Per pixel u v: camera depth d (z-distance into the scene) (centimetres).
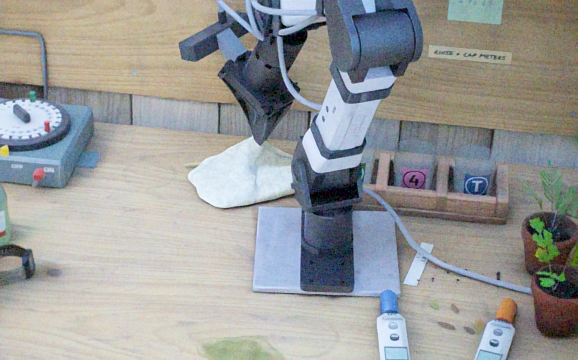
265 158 191.5
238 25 186.6
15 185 186.9
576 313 158.7
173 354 156.3
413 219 183.1
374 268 171.3
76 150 190.8
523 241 179.4
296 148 169.9
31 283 167.3
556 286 161.3
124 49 196.9
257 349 157.6
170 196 186.0
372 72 151.0
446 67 191.3
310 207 168.0
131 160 193.9
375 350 158.3
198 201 185.1
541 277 162.0
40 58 199.6
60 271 169.7
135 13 193.6
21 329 159.2
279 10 158.3
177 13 192.6
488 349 155.5
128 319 161.7
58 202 183.6
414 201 182.5
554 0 183.7
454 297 167.9
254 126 187.9
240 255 174.2
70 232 177.4
